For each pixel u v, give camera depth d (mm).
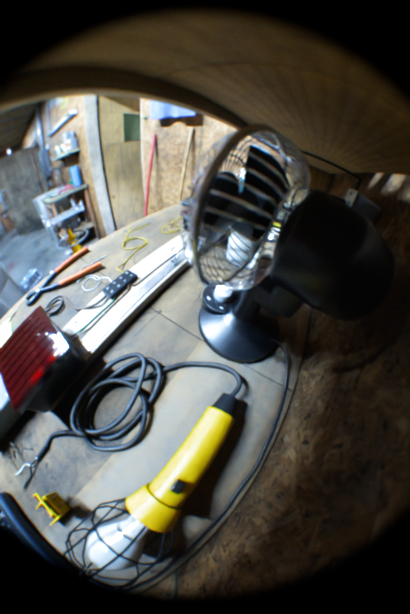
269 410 191
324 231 83
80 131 858
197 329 269
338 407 104
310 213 87
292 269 110
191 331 266
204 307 270
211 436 135
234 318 242
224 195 83
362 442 54
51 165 1509
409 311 64
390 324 84
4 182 1313
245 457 150
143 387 202
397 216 88
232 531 66
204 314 267
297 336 272
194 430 146
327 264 88
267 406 195
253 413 189
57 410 155
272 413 188
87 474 109
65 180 1600
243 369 231
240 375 224
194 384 213
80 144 997
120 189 1720
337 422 93
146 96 52
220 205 178
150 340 249
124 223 2116
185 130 641
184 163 761
